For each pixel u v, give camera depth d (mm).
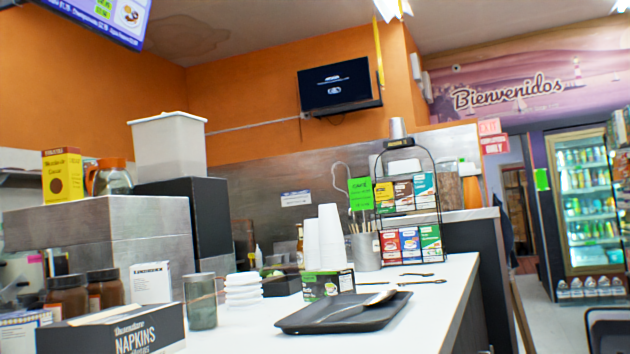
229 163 6206
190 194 1950
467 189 2333
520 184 12147
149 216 1679
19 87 4120
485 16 5899
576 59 6429
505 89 6695
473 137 5265
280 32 5687
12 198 3924
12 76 4072
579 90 6400
